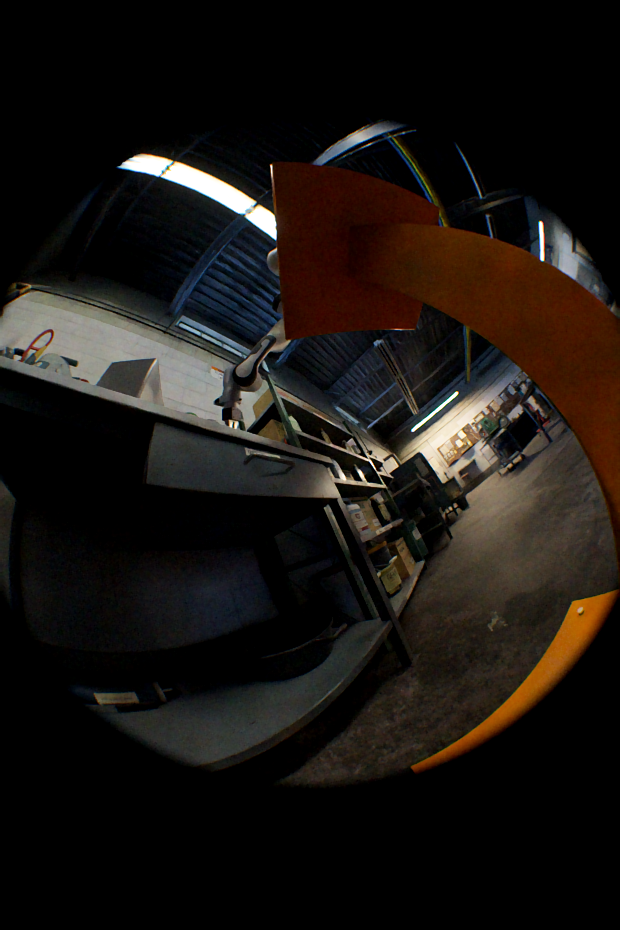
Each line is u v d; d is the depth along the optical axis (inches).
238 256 69.85
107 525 17.49
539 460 52.63
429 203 3.80
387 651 17.65
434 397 275.55
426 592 33.56
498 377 198.72
